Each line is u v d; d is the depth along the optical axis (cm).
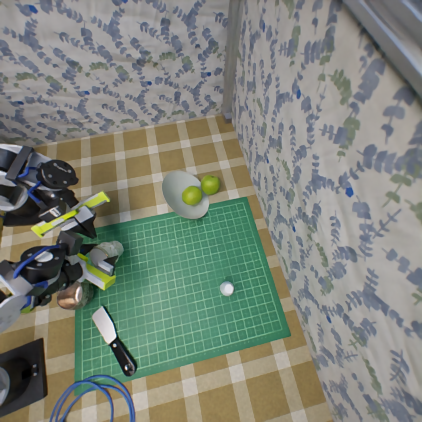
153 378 52.1
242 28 53.2
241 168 74.6
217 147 77.9
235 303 58.3
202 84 69.9
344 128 27.6
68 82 59.7
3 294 34.0
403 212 22.2
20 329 55.8
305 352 54.4
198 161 75.6
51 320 56.6
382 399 31.4
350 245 31.2
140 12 48.9
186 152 77.0
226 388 51.5
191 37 56.1
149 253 63.1
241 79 61.7
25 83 57.4
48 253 36.9
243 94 62.7
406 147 20.5
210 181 64.5
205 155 76.5
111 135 79.5
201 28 54.7
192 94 72.6
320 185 35.2
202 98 75.1
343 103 26.9
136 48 55.6
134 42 54.2
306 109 34.6
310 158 36.4
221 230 65.9
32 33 48.0
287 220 50.9
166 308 57.7
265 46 43.6
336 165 30.5
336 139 29.4
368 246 27.8
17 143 75.0
